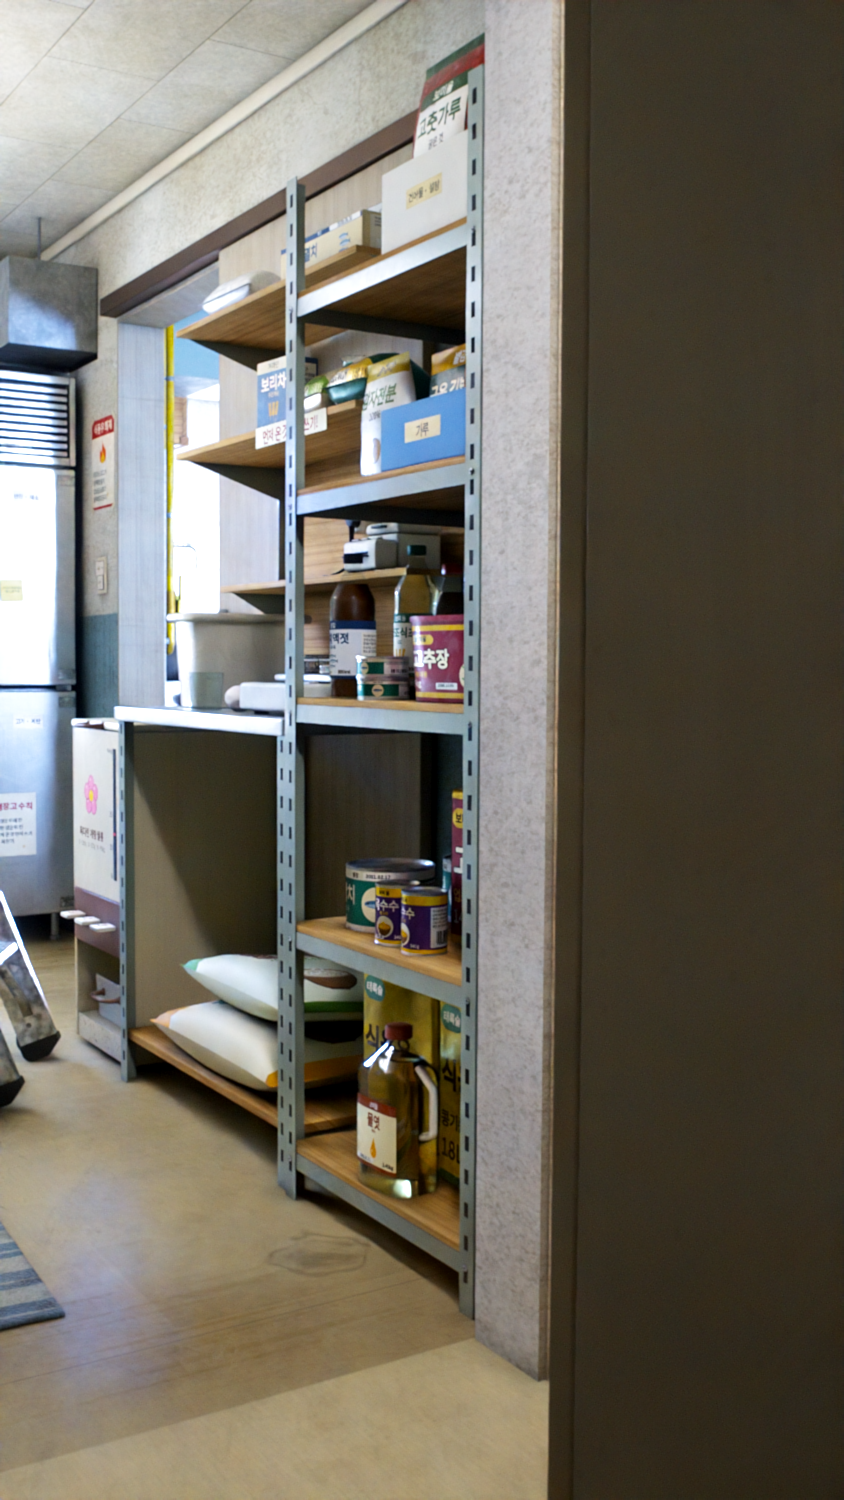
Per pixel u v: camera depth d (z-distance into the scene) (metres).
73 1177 2.698
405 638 2.557
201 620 3.156
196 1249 2.369
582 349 0.383
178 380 5.019
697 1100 0.350
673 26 0.346
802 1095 0.321
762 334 0.325
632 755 0.367
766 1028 0.330
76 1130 2.973
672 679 0.353
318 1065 2.780
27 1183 2.663
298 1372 1.955
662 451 0.354
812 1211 0.319
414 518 2.689
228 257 3.838
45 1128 2.983
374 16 3.229
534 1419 1.834
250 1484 1.681
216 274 4.053
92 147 4.160
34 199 4.631
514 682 1.938
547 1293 1.929
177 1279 2.251
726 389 0.335
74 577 4.917
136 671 4.730
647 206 0.356
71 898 4.966
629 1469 0.374
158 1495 1.655
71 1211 2.529
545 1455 1.748
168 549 4.811
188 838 3.423
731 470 0.335
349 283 2.347
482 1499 1.653
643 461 0.360
